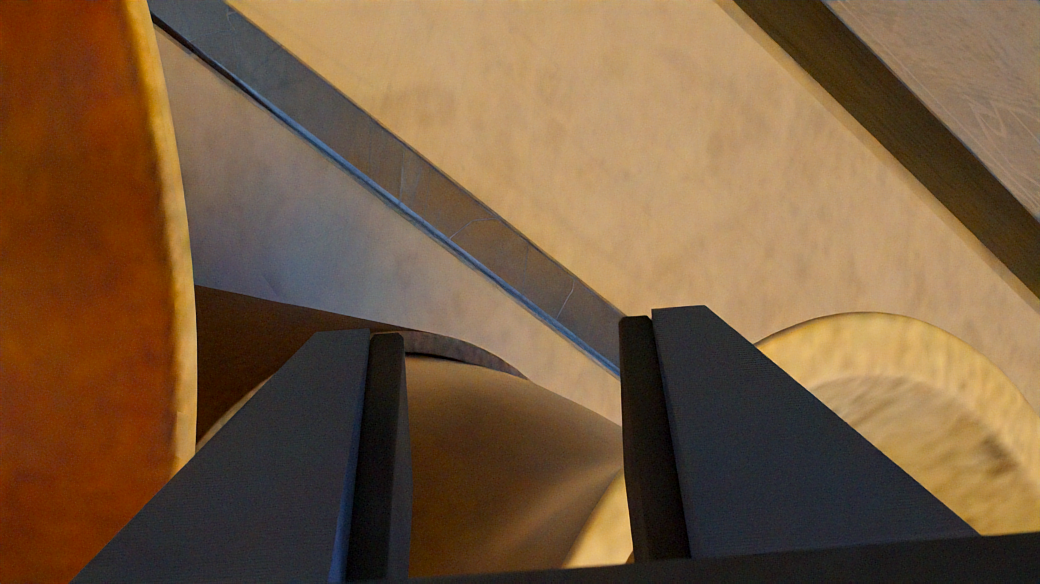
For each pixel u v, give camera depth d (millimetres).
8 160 213
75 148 214
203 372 278
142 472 222
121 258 216
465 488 251
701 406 132
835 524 114
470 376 274
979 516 257
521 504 246
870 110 502
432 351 286
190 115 336
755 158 412
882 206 435
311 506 121
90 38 214
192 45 332
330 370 142
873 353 235
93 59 214
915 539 112
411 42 361
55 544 225
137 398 219
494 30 372
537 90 378
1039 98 399
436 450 257
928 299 446
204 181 338
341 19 352
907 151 513
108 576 114
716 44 404
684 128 400
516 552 238
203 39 333
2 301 215
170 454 222
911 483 118
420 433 259
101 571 114
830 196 426
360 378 140
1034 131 412
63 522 224
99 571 114
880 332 236
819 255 425
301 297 351
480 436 259
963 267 452
